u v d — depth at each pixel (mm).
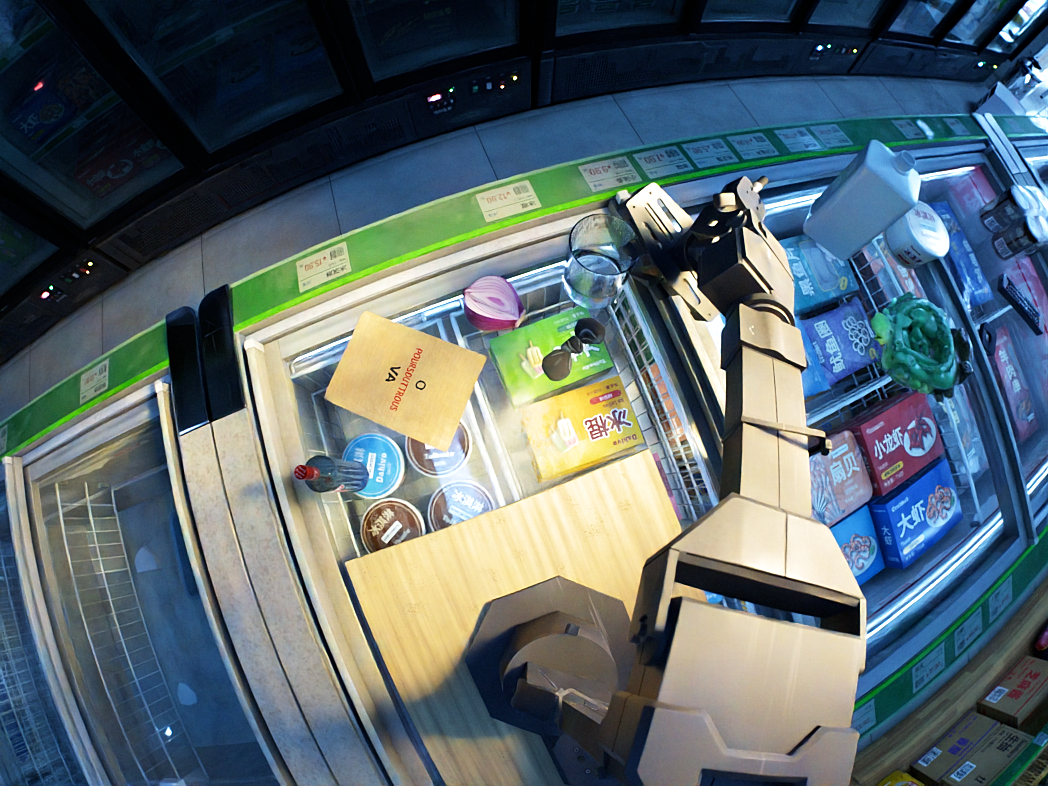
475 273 613
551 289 765
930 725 1044
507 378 726
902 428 705
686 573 168
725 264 259
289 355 588
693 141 651
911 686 477
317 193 1549
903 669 475
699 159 637
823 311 1071
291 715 462
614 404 720
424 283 611
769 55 1571
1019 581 504
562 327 744
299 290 581
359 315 600
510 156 1585
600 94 1664
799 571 159
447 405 577
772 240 310
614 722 140
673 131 1631
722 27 1360
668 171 627
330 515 682
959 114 1815
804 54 1584
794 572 158
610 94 1666
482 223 602
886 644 528
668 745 116
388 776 462
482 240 608
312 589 496
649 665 145
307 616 496
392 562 526
